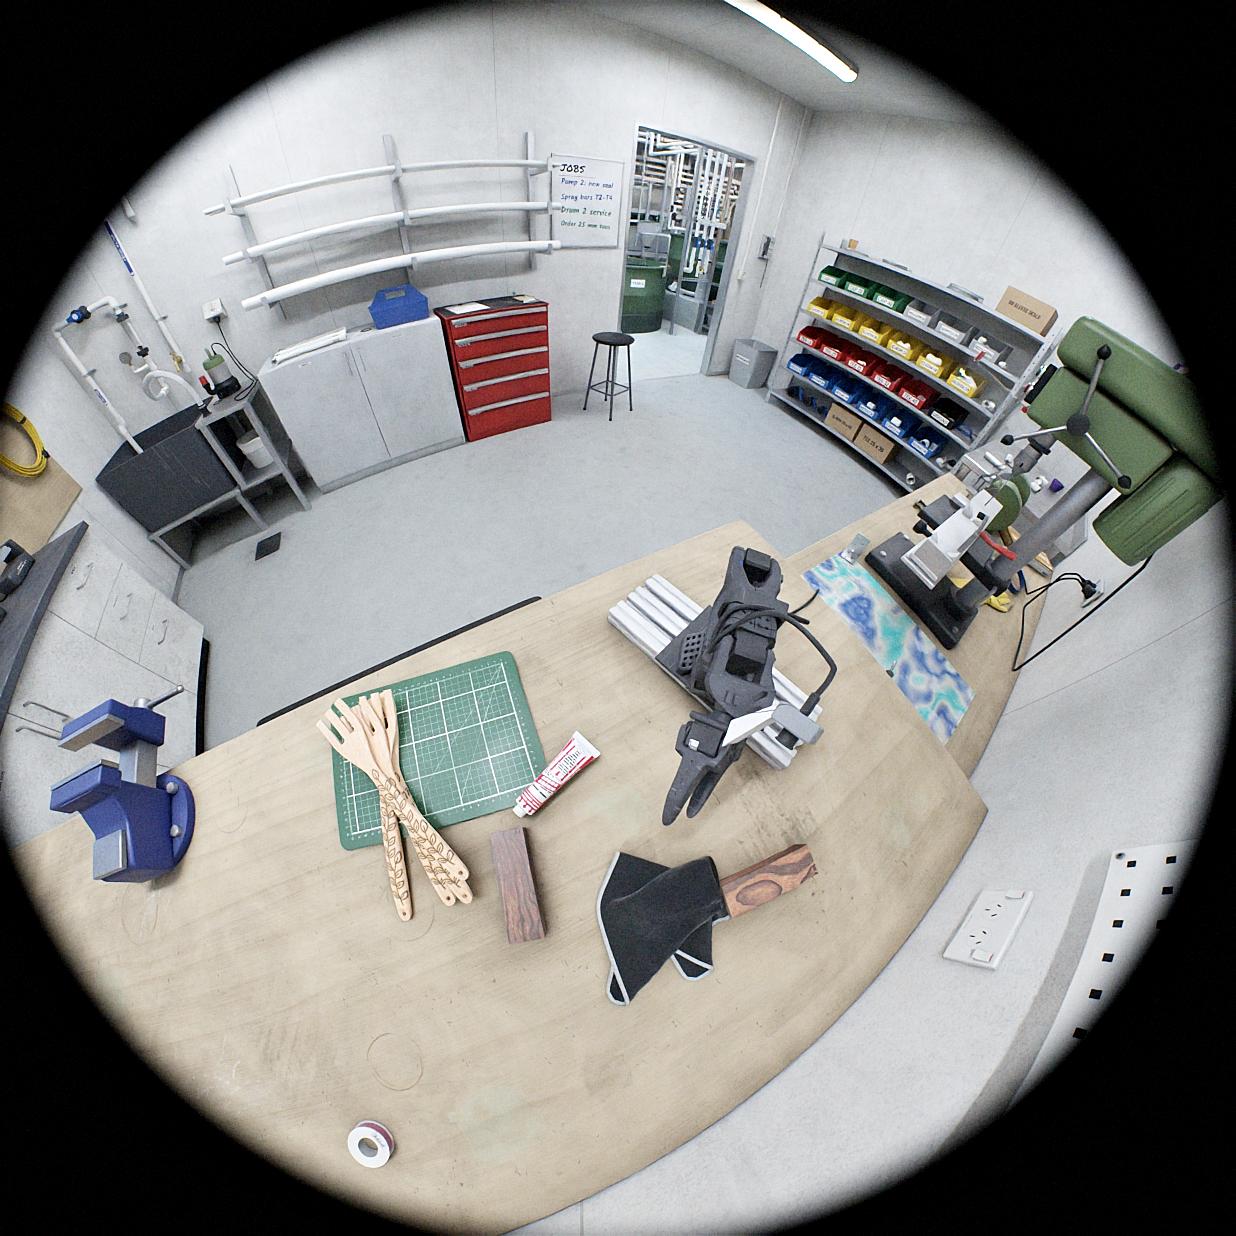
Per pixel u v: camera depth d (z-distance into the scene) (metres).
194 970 0.229
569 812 0.417
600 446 2.444
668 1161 0.182
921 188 1.263
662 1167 0.177
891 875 0.367
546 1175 0.171
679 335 4.393
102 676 0.691
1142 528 0.286
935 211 1.297
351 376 1.624
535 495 2.100
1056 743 0.381
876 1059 0.192
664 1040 0.270
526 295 1.962
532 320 1.918
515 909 0.326
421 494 2.078
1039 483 1.155
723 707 0.299
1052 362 1.231
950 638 0.682
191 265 0.904
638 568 0.638
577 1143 0.197
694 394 3.119
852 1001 0.280
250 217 0.919
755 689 0.299
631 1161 0.185
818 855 0.389
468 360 1.929
